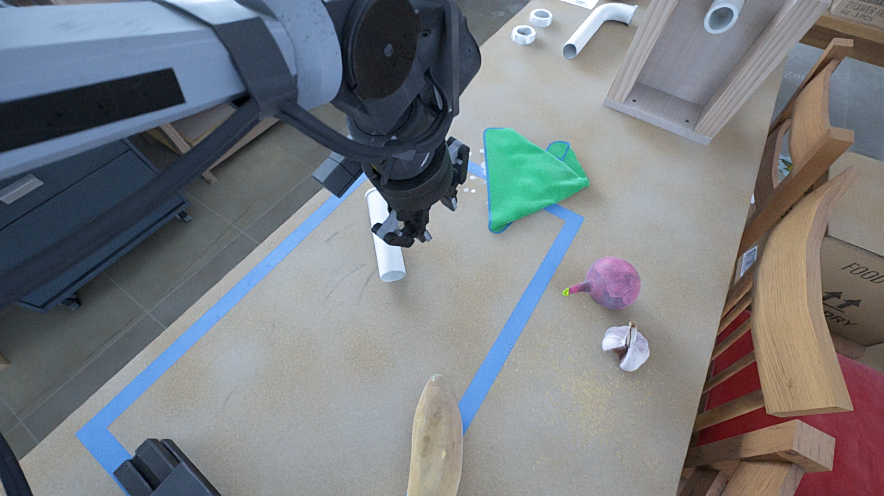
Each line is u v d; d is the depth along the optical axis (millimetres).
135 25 108
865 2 1124
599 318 504
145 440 378
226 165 1768
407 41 187
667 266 551
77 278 1266
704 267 551
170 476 357
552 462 411
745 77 584
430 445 373
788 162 1871
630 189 631
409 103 221
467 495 392
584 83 790
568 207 607
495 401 443
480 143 683
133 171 1249
